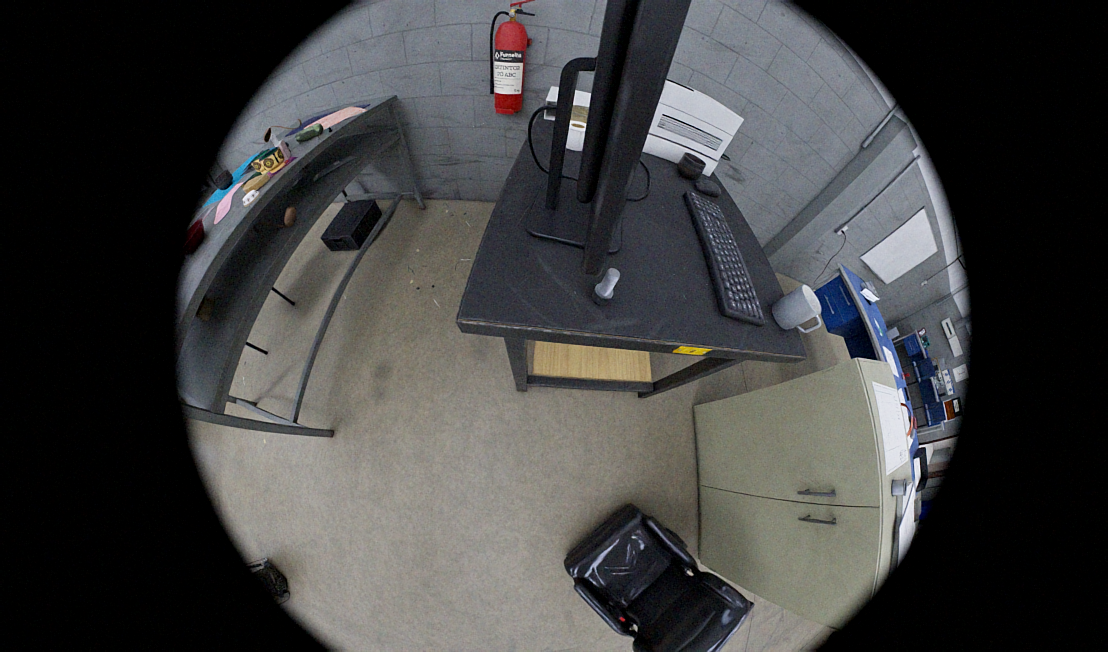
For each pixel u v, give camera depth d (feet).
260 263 1.418
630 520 2.603
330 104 2.252
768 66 1.903
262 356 2.603
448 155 4.056
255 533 1.263
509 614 2.075
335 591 1.476
